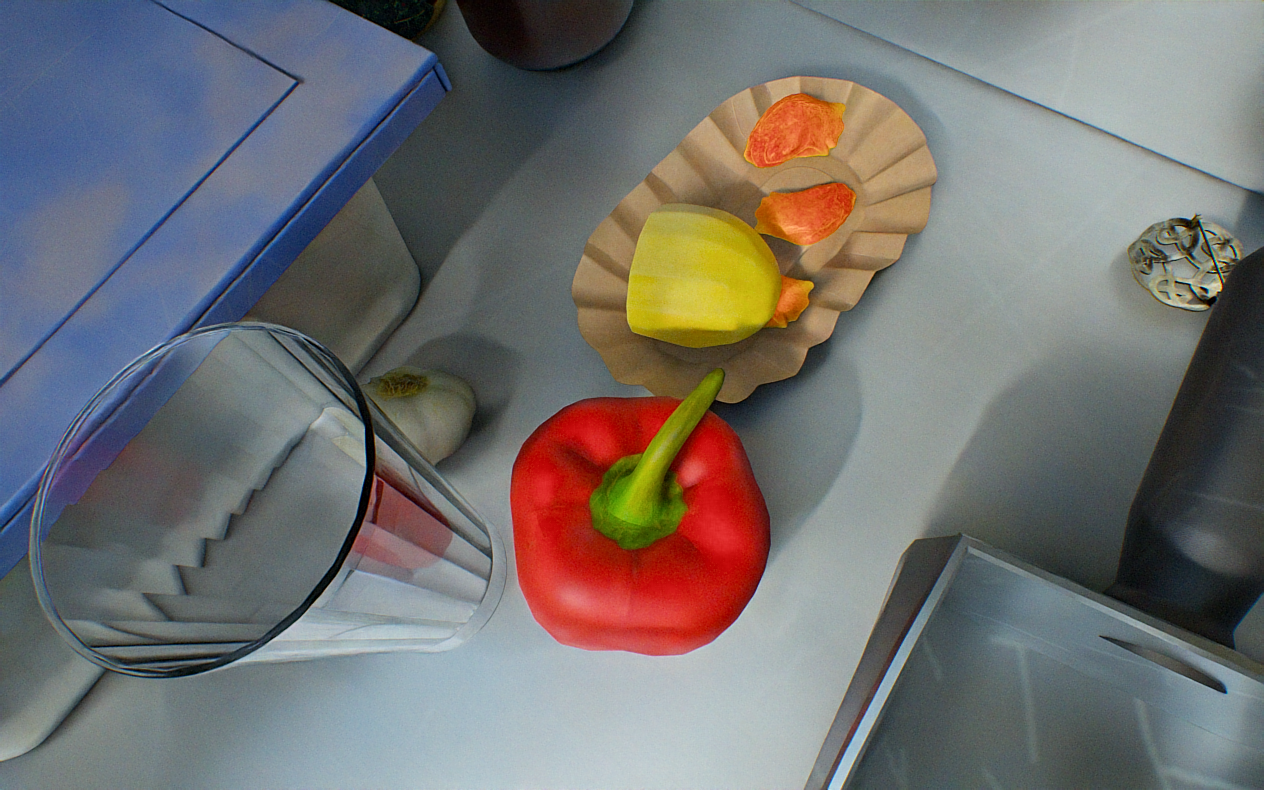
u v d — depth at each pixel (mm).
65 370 198
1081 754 231
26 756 278
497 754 255
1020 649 244
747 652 256
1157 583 189
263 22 236
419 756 259
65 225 215
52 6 251
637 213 313
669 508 218
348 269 271
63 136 228
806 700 248
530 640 268
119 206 214
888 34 337
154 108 227
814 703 247
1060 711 236
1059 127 313
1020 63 307
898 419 278
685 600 199
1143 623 165
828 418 282
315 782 260
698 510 215
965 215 305
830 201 306
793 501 273
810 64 344
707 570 205
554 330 312
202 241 207
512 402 303
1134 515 201
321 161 212
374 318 302
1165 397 267
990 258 296
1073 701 236
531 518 212
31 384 198
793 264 306
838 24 350
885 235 292
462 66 374
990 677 242
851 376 287
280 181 211
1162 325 277
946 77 331
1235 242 279
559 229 330
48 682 259
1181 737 228
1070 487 261
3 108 236
